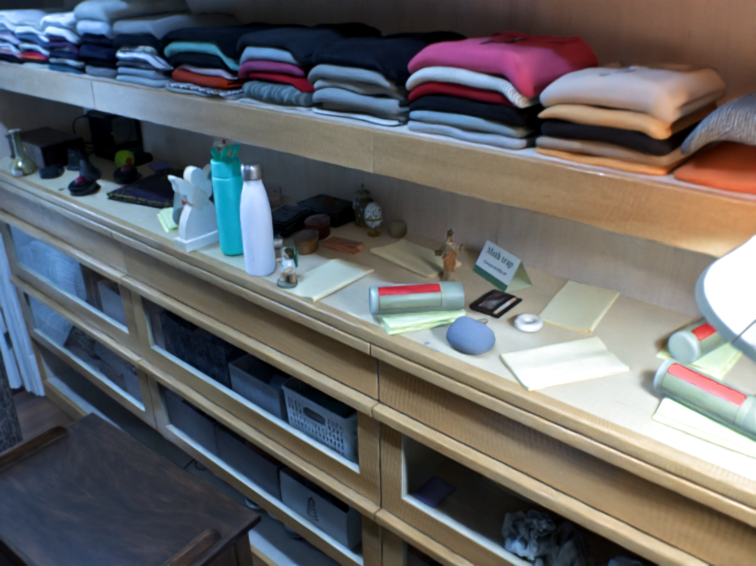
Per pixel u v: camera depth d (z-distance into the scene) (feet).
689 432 3.377
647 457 3.323
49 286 8.314
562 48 3.681
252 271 5.168
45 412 9.633
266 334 5.369
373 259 5.436
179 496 5.139
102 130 8.156
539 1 4.462
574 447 3.702
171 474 5.364
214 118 4.865
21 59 6.923
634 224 3.042
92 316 7.687
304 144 4.323
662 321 4.438
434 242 5.730
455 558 4.687
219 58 4.832
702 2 3.811
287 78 4.421
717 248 2.828
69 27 6.065
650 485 3.452
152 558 4.595
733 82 3.849
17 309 9.395
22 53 7.024
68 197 7.048
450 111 3.639
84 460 5.523
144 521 4.907
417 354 4.181
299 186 6.733
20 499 5.112
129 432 8.760
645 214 2.991
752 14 3.662
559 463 3.812
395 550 5.205
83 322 7.877
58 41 6.470
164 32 5.274
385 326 4.405
